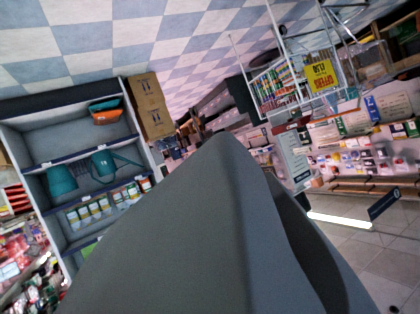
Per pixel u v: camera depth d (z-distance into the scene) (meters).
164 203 0.068
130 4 1.202
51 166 1.820
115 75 1.966
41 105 1.757
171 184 0.076
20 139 1.956
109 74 1.904
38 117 1.825
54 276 5.289
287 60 1.593
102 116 1.970
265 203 0.055
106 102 1.955
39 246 5.806
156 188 0.090
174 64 2.229
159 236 0.057
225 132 0.096
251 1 1.625
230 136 0.092
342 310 0.054
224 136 0.082
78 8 1.100
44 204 1.886
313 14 2.315
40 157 2.067
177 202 0.062
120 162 2.337
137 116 2.232
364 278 3.108
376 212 3.532
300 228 0.085
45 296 4.686
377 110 4.389
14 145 1.764
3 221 4.114
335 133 5.271
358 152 4.997
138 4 1.224
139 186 2.323
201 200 0.054
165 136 2.204
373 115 4.481
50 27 1.153
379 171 4.752
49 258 6.032
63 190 1.810
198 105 4.727
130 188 2.048
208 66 2.679
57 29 1.183
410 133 3.916
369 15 3.140
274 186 0.107
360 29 3.741
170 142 2.233
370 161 4.635
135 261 0.058
